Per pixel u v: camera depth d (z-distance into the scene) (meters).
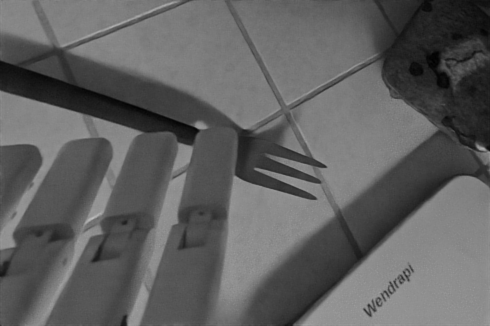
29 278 0.114
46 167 0.253
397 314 0.244
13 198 0.138
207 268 0.115
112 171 0.258
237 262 0.253
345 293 0.243
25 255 0.121
